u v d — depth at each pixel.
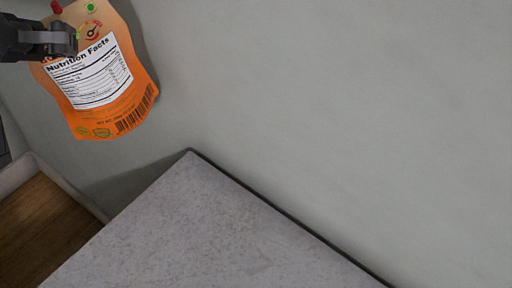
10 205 1.544
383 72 0.402
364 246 0.597
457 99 0.372
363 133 0.466
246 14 0.468
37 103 1.158
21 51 0.394
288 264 0.615
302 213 0.647
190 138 0.726
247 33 0.485
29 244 1.463
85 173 1.286
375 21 0.375
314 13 0.411
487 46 0.329
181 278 0.603
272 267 0.612
